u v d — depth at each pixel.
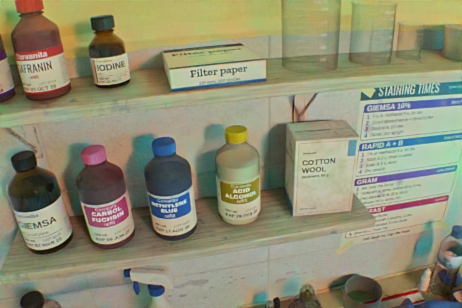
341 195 0.668
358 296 0.915
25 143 0.590
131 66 0.606
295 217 0.676
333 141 0.616
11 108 0.473
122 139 0.660
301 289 0.927
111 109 0.480
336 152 0.626
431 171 0.834
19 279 0.572
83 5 0.559
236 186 0.619
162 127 0.664
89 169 0.673
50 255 0.606
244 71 0.505
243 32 0.612
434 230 0.933
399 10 0.659
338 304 0.898
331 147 0.621
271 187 0.768
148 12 0.584
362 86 0.535
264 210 0.699
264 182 0.759
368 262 0.933
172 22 0.598
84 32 0.578
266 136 0.713
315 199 0.666
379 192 0.829
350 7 0.641
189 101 0.496
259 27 0.617
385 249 0.924
